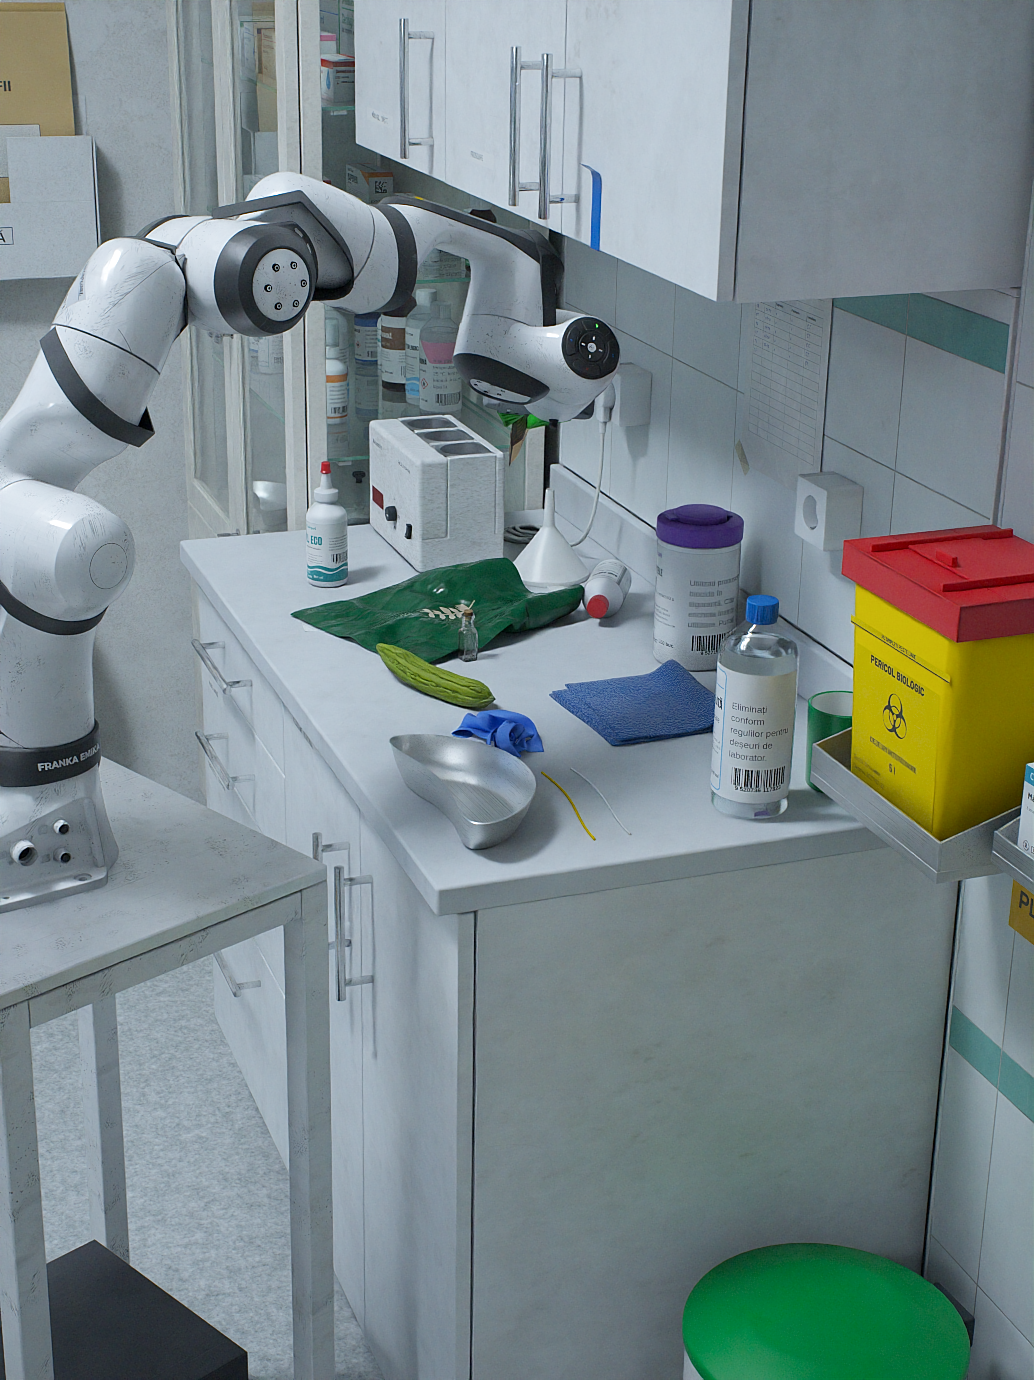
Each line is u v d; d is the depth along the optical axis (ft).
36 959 6.422
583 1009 7.325
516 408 8.411
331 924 8.681
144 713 13.806
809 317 8.263
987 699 6.471
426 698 8.506
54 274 12.420
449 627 9.122
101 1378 7.582
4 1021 6.261
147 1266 9.893
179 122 12.155
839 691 7.784
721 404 9.097
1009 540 6.906
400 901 7.667
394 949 7.815
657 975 7.385
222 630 10.065
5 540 6.452
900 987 7.783
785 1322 7.312
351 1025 8.551
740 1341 7.254
